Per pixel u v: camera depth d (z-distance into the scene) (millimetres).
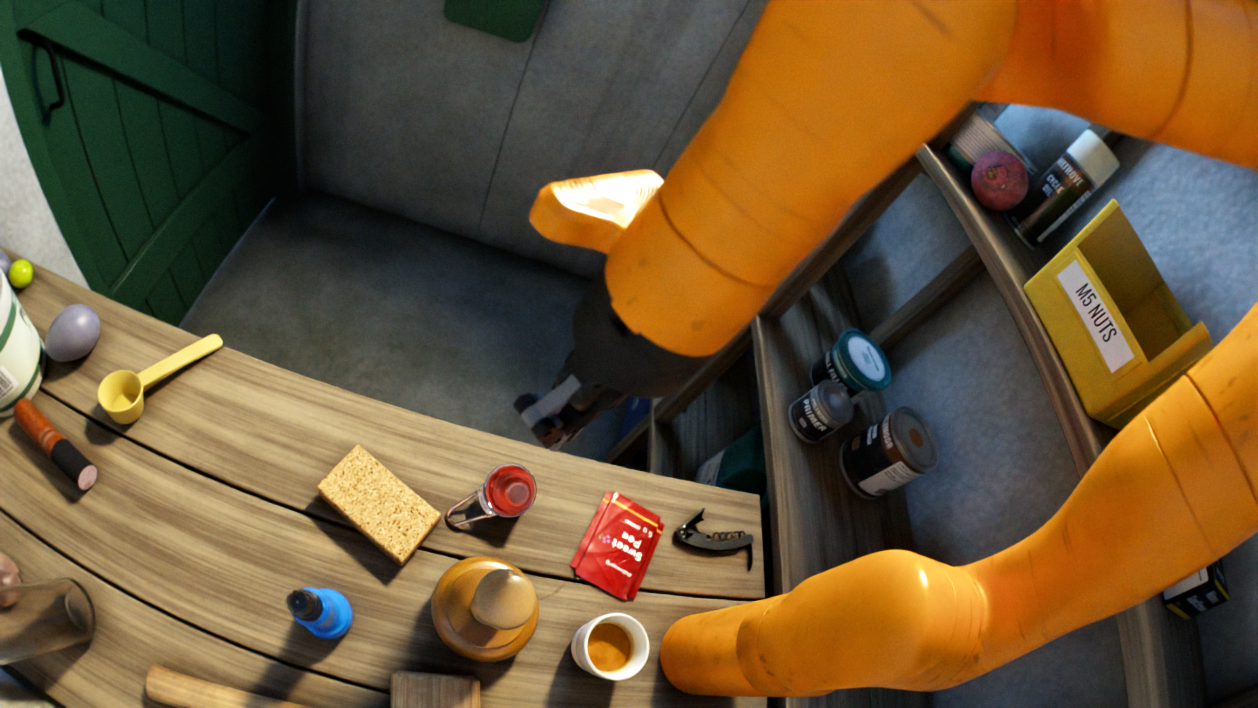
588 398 265
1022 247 489
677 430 1148
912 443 627
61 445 269
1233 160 77
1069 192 446
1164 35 68
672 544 538
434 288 1602
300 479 411
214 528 343
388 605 383
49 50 338
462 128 1430
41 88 375
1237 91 58
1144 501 134
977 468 625
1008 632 209
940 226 833
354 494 404
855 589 272
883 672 220
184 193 954
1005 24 92
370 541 410
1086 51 94
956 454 672
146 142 734
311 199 1586
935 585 231
